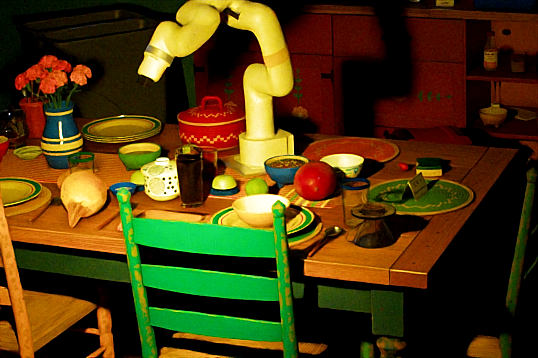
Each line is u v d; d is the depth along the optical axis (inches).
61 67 143.40
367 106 213.84
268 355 122.40
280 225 110.54
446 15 202.45
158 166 131.23
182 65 246.16
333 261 114.11
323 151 146.29
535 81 200.99
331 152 145.83
